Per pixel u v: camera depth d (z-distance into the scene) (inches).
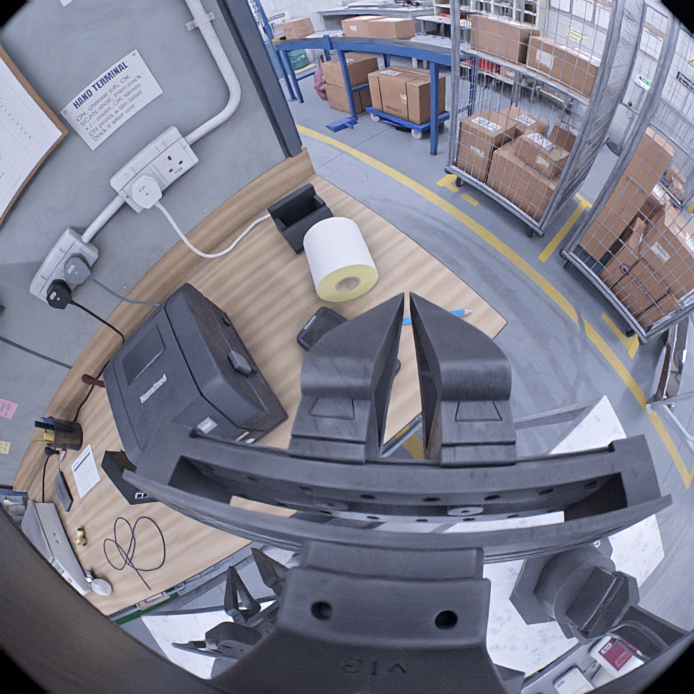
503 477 2.13
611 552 9.79
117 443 20.15
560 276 53.10
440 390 2.77
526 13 44.34
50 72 4.30
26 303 12.79
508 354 50.46
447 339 3.26
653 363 41.00
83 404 22.53
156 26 6.92
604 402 14.08
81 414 22.19
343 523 38.48
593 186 59.41
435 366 3.03
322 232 17.80
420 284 19.80
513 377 48.86
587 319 48.72
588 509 2.10
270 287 21.99
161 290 23.51
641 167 22.23
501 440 2.34
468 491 2.12
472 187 65.25
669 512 27.00
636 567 8.37
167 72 10.27
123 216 15.99
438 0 60.92
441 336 3.36
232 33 10.39
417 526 33.18
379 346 3.26
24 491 19.98
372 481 2.36
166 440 2.90
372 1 74.80
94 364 22.20
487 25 21.91
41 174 8.71
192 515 2.66
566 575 8.89
